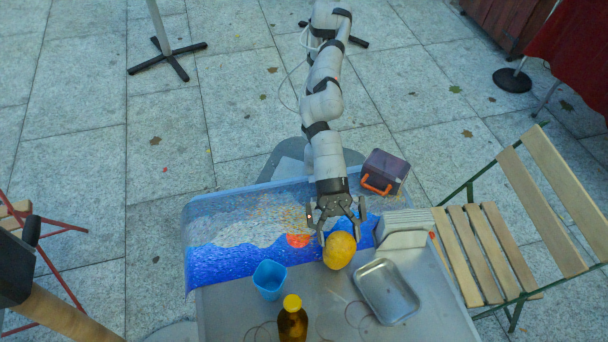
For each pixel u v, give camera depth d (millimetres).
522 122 2223
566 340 1485
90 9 2911
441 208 1316
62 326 644
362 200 828
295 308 599
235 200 989
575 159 2055
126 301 1553
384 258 873
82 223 1772
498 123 2216
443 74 2486
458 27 2829
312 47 1038
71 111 2226
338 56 898
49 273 1623
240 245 908
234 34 2733
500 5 2486
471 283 1153
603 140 2143
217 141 2098
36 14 2858
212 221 946
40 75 2422
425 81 2440
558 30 1895
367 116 2235
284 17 2880
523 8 2315
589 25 1726
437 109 2281
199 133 2133
